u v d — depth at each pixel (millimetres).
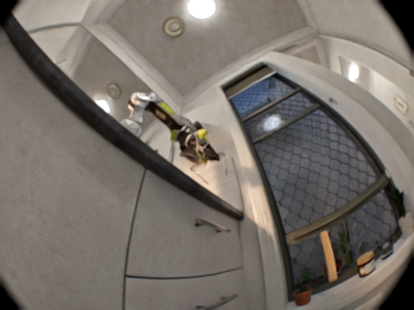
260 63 1202
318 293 166
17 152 58
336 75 472
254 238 413
